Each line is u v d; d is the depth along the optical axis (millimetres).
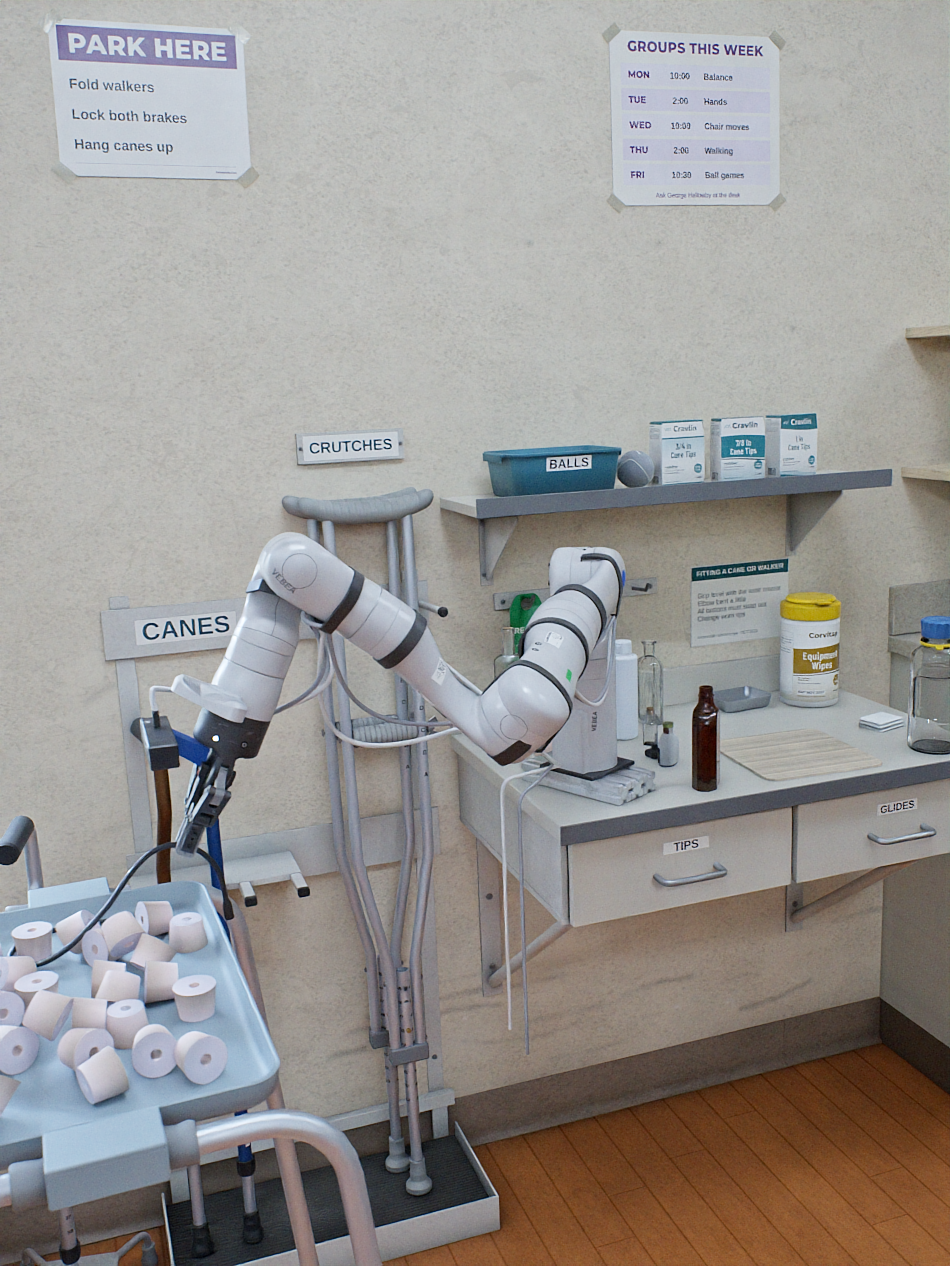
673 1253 1998
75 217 1789
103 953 1253
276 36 1836
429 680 1357
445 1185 2125
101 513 1877
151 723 1328
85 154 1776
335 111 1885
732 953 2437
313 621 1322
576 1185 2176
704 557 2249
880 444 2334
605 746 1791
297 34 1845
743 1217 2076
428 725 1448
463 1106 2287
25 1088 1048
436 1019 2233
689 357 2165
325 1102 2192
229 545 1952
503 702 1367
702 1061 2456
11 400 1805
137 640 1923
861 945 2546
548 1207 2121
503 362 2050
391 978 2048
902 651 2381
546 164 2013
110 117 1778
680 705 2262
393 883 2158
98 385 1842
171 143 1813
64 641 1894
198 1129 961
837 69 2159
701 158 2101
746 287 2177
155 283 1843
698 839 1773
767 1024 2496
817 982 2524
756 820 1802
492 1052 2291
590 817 1708
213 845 1910
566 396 2100
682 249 2122
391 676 2086
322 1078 2181
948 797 1919
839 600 2368
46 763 1918
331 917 2130
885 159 2225
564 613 1547
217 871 1347
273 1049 1050
